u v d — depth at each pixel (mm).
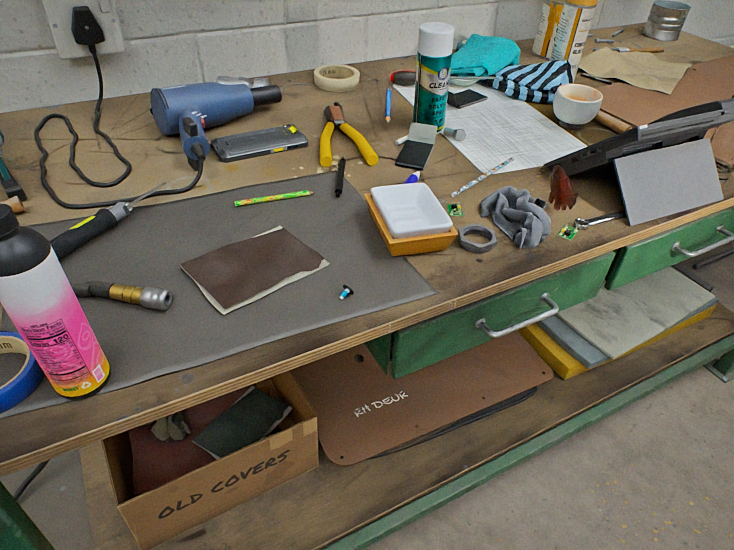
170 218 776
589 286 915
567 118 1042
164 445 1165
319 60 1264
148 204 803
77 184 835
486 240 774
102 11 959
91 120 1002
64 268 683
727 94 1250
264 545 1111
